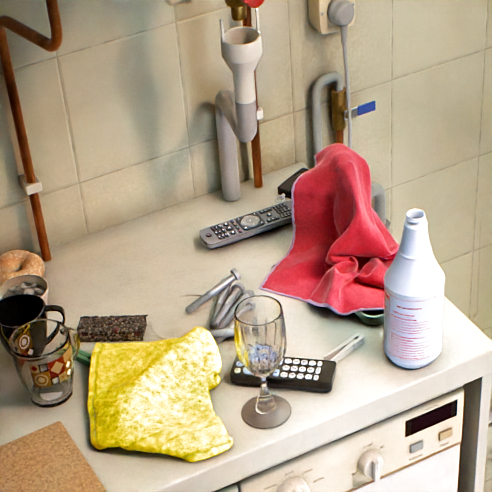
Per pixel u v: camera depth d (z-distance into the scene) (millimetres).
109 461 1608
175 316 1827
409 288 1610
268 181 2086
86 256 1963
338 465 1731
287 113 2057
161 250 1958
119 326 1793
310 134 2103
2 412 1697
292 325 1789
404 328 1649
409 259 1598
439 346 1689
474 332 1744
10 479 1584
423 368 1696
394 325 1657
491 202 2394
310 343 1755
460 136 2262
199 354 1688
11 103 1784
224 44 1710
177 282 1891
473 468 1877
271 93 2021
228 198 2043
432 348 1676
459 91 2202
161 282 1894
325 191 1827
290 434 1620
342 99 2054
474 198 2367
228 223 1961
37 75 1815
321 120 2098
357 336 1743
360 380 1687
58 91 1845
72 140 1901
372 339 1751
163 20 1859
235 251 1940
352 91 2094
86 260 1954
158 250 1959
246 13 1701
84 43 1821
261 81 1999
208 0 1875
